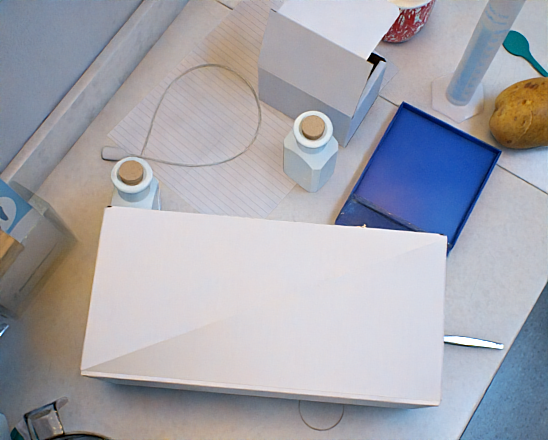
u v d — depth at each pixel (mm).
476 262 872
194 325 683
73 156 902
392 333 684
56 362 830
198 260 699
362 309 689
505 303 858
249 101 927
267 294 691
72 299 851
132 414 815
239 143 910
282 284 694
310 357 677
